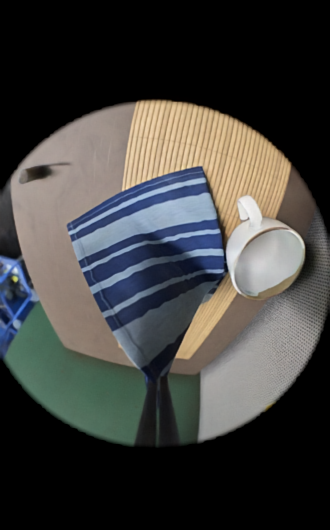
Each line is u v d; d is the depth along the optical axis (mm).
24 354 368
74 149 123
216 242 154
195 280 167
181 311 120
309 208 123
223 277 196
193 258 172
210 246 160
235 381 259
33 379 317
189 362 370
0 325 1364
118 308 102
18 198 157
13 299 1514
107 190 152
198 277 173
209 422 269
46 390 308
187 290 140
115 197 151
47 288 260
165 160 126
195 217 147
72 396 323
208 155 117
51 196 157
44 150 119
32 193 154
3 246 1253
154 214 158
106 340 343
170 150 119
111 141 119
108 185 148
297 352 140
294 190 118
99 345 366
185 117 96
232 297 217
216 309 235
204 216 143
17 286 1350
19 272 1207
